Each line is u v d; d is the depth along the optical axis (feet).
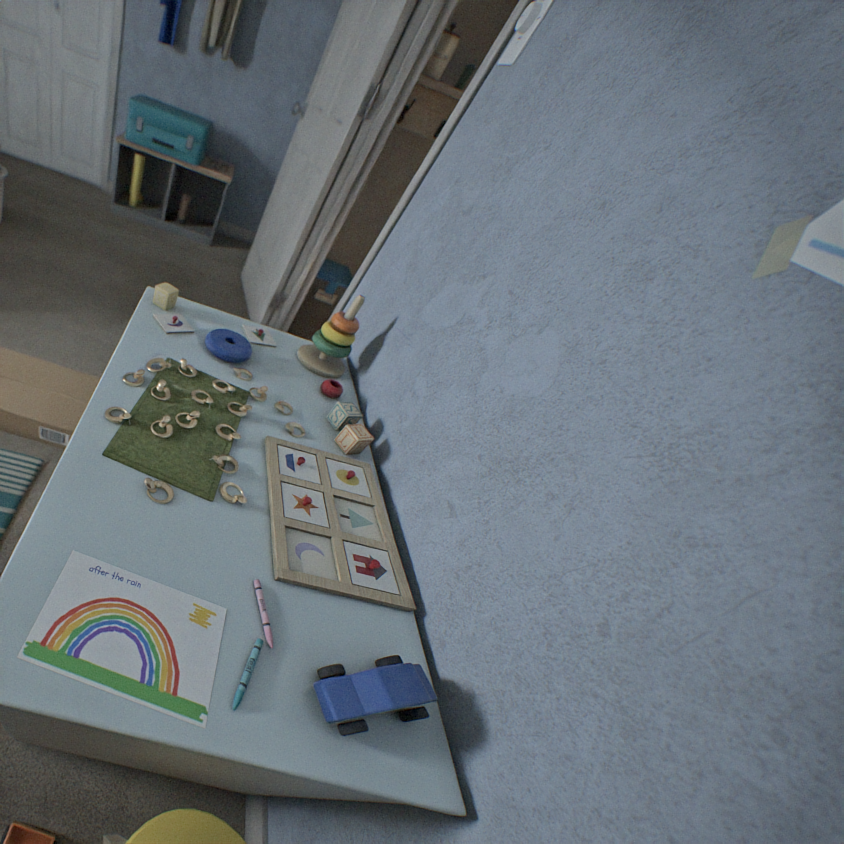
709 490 1.038
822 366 0.915
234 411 2.412
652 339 1.261
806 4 1.126
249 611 1.620
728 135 1.218
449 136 2.832
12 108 9.853
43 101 9.646
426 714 1.424
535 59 2.181
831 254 0.948
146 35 8.439
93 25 8.549
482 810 1.355
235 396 2.550
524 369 1.688
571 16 2.008
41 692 1.257
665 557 1.084
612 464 1.270
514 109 2.234
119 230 9.260
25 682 1.263
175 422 2.237
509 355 1.785
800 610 0.851
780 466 0.933
